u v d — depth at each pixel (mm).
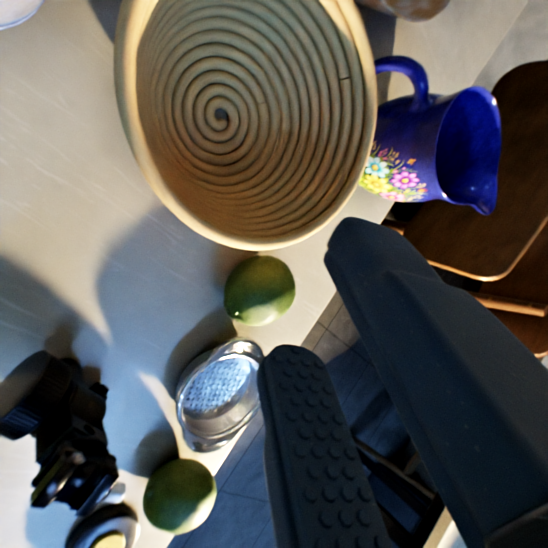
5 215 239
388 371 51
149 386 330
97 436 216
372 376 1809
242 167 310
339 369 1651
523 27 791
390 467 1668
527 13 766
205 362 324
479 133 328
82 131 251
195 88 275
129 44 175
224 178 300
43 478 180
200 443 342
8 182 236
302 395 87
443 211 651
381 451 2055
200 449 345
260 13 254
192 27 247
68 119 245
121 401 319
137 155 191
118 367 309
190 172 281
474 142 334
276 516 70
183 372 340
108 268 284
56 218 256
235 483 1479
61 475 177
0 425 198
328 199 281
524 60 846
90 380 299
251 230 259
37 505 174
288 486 70
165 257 307
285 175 308
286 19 257
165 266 309
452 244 597
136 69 192
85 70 243
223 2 240
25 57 225
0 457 277
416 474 2083
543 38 787
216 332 355
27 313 261
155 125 252
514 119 662
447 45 426
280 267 317
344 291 66
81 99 246
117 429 324
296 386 88
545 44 795
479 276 539
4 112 226
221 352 328
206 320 345
